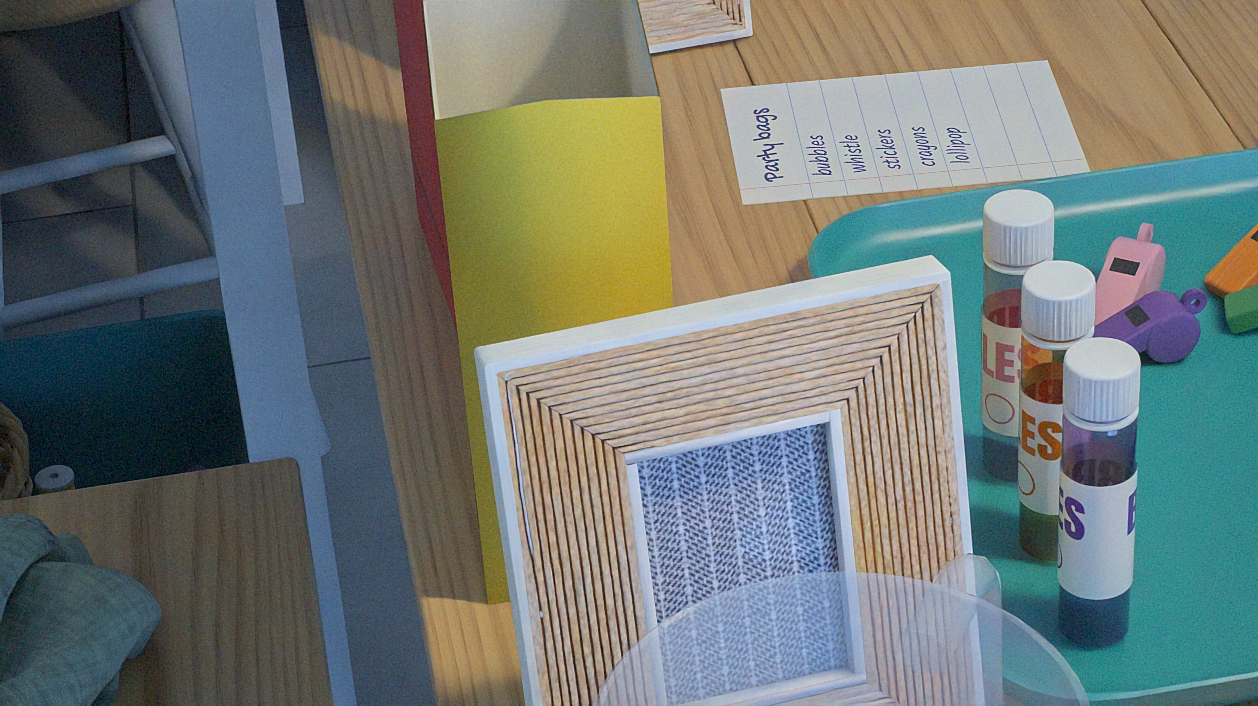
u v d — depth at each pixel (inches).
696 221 46.98
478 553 40.35
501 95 40.23
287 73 113.67
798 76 50.60
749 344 33.38
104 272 102.73
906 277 33.62
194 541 60.19
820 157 48.32
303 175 107.31
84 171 95.15
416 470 41.99
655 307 37.17
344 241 103.43
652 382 33.25
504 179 36.04
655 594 34.59
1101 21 51.54
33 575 56.91
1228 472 40.61
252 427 74.58
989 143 48.35
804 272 45.58
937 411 34.25
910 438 34.29
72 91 113.54
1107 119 48.79
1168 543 39.42
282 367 73.77
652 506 34.19
